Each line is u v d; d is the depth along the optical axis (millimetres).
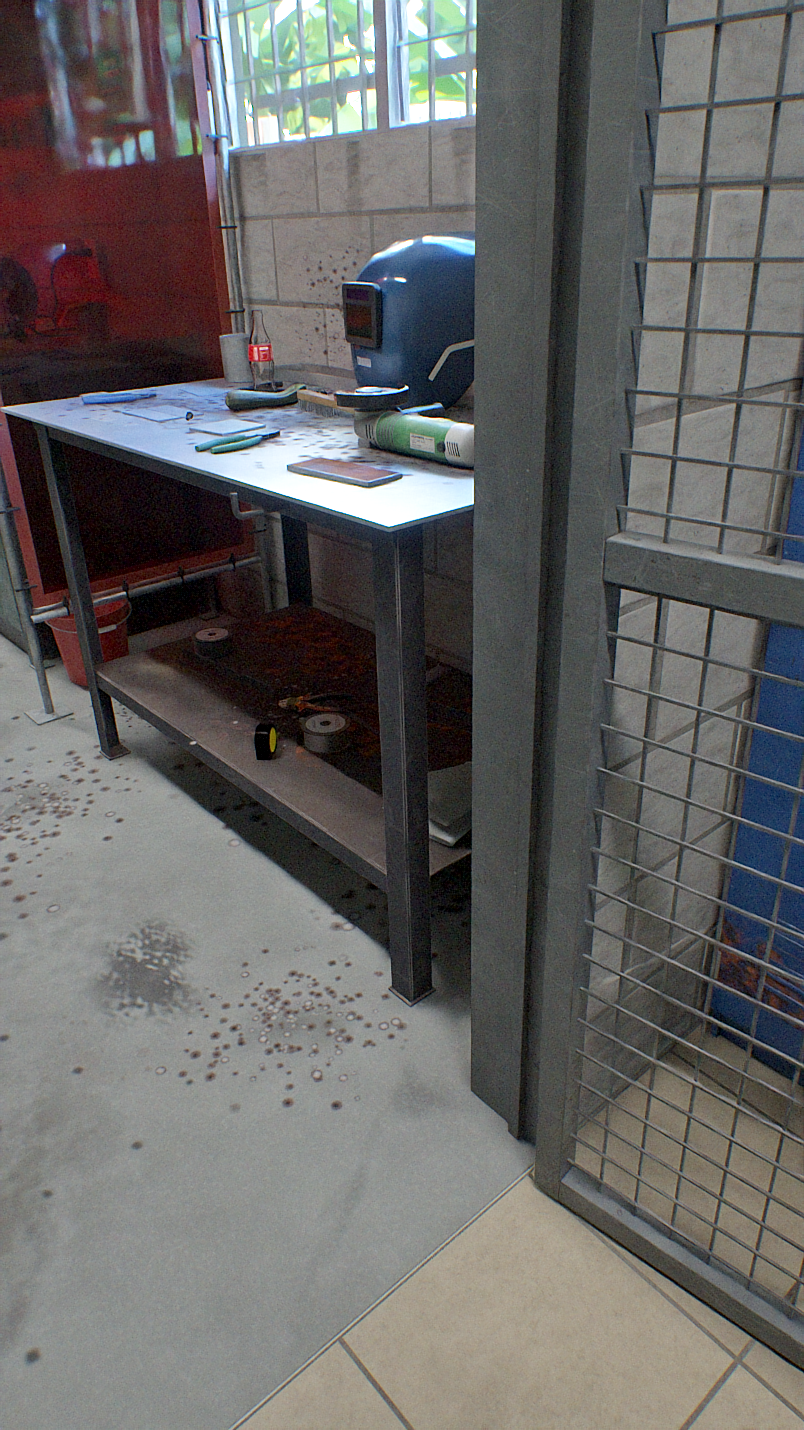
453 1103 1430
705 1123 1062
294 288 2421
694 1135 1369
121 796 2234
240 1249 1234
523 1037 1277
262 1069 1496
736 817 889
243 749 1926
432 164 1950
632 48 687
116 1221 1274
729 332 731
